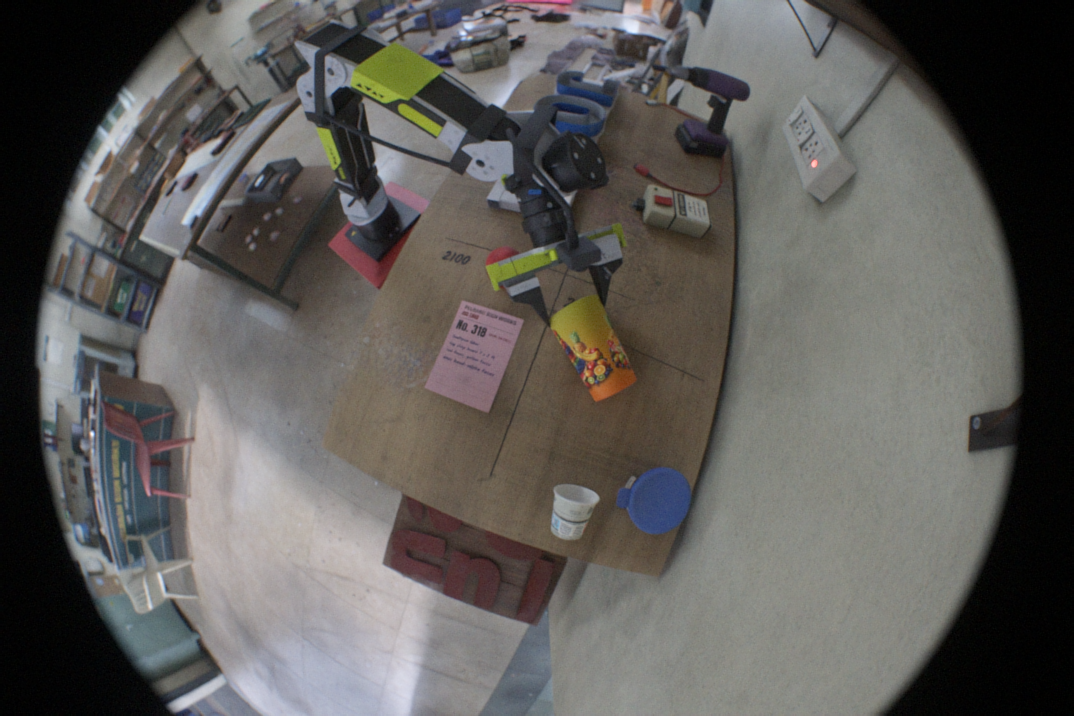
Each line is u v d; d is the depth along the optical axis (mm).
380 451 410
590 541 378
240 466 1158
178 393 1260
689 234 460
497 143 233
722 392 431
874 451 125
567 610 697
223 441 1186
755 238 412
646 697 219
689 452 397
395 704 869
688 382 417
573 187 268
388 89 180
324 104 202
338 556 1074
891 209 107
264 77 1569
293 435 1189
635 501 330
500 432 412
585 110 467
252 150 619
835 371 198
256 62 1168
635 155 506
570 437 408
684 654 225
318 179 1250
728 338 457
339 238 570
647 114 540
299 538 1087
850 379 174
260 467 1158
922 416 79
